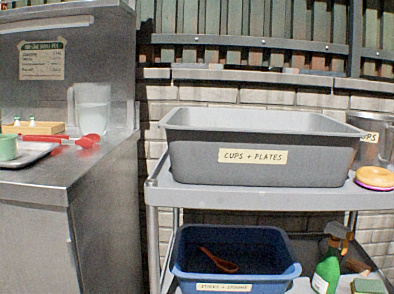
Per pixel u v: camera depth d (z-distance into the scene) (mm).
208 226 980
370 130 717
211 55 1200
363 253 946
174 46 1199
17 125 972
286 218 1226
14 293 610
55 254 574
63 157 709
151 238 597
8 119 1119
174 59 1213
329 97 1111
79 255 599
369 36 1149
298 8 1142
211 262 934
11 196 533
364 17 1143
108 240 799
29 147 755
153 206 581
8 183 528
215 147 619
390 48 1154
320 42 1154
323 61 1185
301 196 564
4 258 587
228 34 1179
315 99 1115
